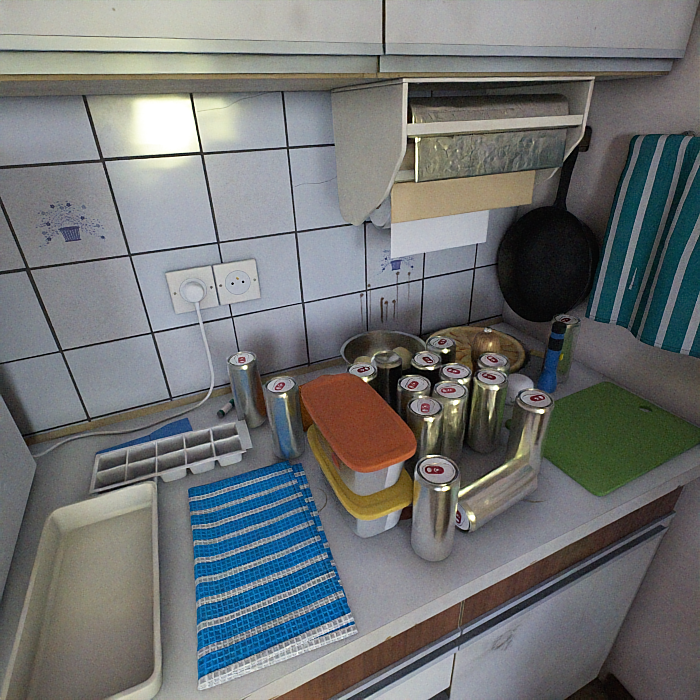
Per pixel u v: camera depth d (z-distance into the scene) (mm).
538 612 768
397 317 1089
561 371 938
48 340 782
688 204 692
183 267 825
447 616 627
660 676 1031
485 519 613
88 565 601
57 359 802
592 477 705
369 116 644
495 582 597
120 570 593
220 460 753
